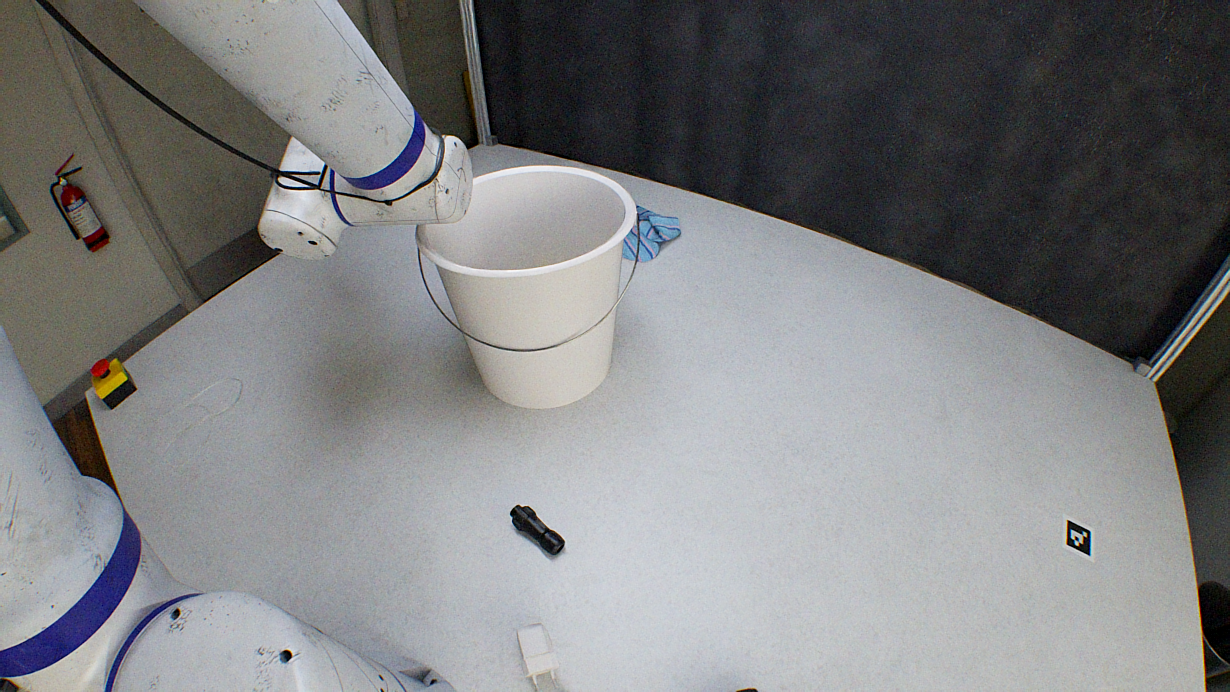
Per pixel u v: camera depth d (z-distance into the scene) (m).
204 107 1.824
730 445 0.658
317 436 0.673
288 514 0.577
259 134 2.129
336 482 0.617
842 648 0.454
